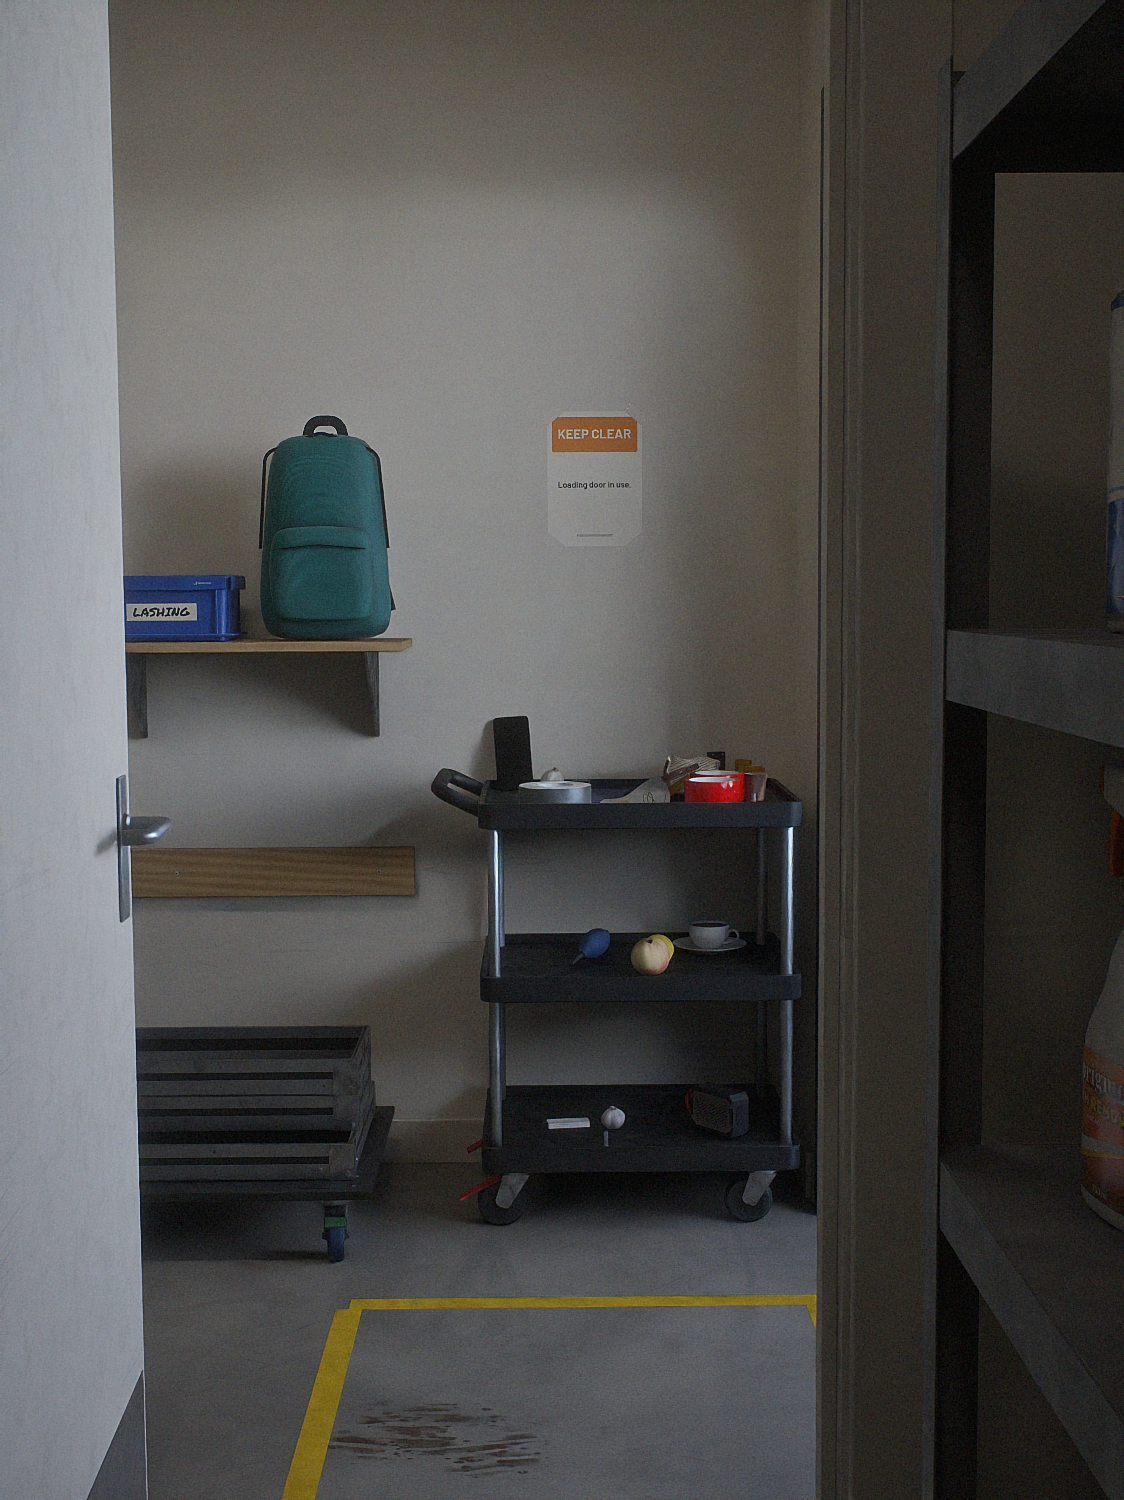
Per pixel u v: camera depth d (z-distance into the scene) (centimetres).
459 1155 423.1
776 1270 355.3
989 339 121.0
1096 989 147.5
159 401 408.7
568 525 411.8
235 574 412.2
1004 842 146.4
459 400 409.4
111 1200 221.5
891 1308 148.1
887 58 139.5
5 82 176.5
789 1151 373.9
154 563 411.8
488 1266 358.3
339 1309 337.1
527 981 370.2
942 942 120.9
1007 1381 150.2
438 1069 422.5
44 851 189.2
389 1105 423.1
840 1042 149.2
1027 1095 148.2
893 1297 148.0
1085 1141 112.3
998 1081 148.1
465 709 415.4
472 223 406.0
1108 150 119.8
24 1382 178.8
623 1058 422.7
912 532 142.7
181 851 415.3
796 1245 368.7
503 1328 328.2
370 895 416.7
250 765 415.9
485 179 405.2
